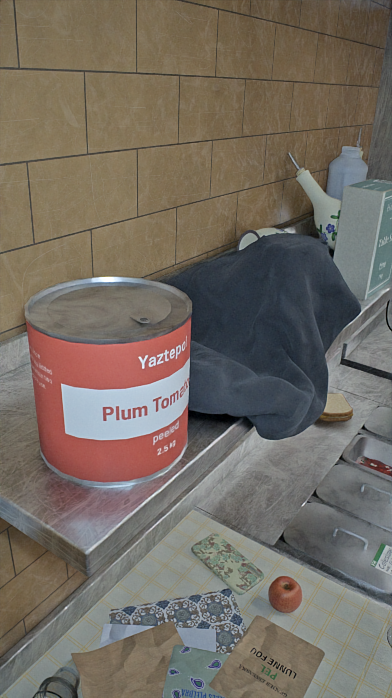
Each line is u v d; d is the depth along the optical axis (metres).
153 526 1.120
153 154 0.816
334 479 1.350
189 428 0.592
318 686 0.882
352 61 1.329
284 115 1.118
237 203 1.061
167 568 1.095
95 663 0.901
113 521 0.464
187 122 0.861
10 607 0.835
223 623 0.984
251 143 1.041
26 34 0.584
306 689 0.876
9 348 0.677
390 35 1.494
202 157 0.922
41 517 0.464
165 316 0.490
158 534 1.145
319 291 0.715
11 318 0.681
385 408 1.662
